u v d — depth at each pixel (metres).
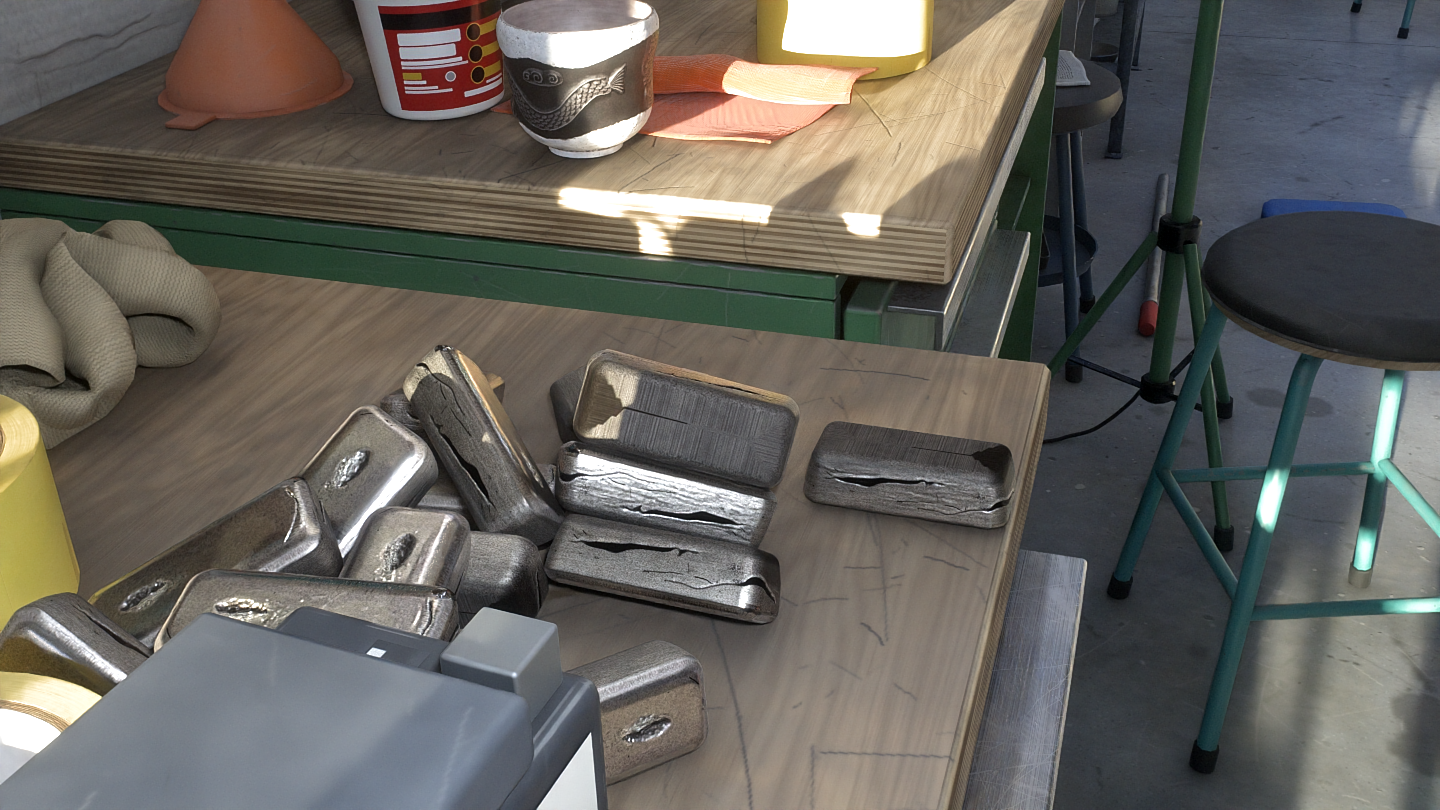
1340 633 1.746
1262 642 1.734
